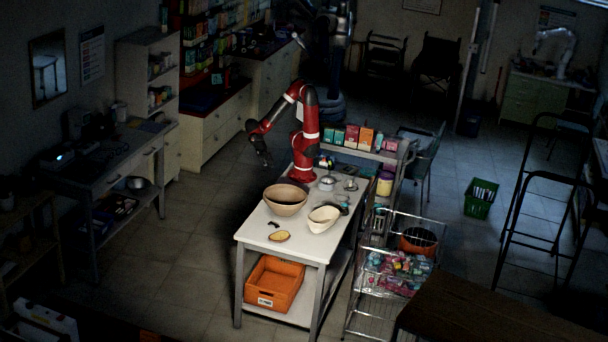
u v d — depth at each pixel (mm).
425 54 8012
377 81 8706
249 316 4197
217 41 6075
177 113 5419
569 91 7372
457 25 8018
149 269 4537
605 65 7212
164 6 4908
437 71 7851
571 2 7392
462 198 5986
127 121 4773
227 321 4128
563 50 7691
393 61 7941
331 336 4096
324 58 6551
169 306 4197
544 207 5981
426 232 4574
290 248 3645
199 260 4706
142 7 4958
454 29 8054
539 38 7346
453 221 5581
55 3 3862
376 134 4897
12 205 3635
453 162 6696
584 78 7384
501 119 7867
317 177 4462
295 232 3802
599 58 7570
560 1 7435
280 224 3866
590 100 7494
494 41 7949
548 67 7600
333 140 4666
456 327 2797
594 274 4990
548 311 4501
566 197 6223
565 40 7627
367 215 3808
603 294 4738
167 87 5264
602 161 5253
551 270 5000
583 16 7414
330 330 4149
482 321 2848
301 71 8914
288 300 3973
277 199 4055
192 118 5677
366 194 4670
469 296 3015
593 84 7290
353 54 8657
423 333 2785
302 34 7757
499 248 5242
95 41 4419
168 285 4398
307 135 4023
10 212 3619
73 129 4238
